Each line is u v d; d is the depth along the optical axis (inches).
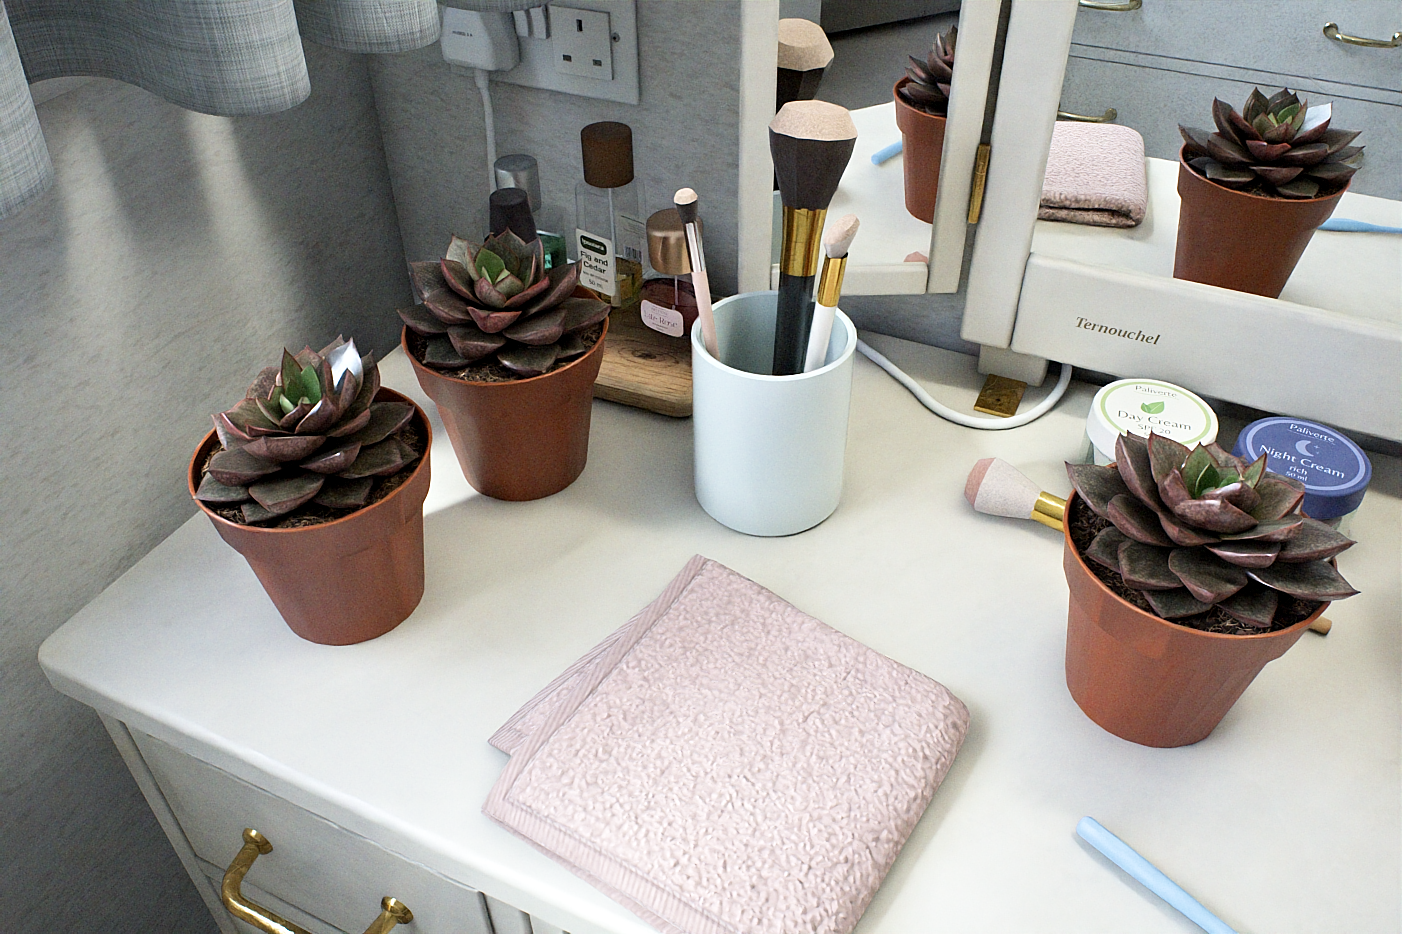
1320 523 16.54
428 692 19.73
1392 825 17.48
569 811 16.96
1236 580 16.21
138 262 26.29
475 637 20.72
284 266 30.73
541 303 21.29
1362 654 20.21
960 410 26.01
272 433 17.80
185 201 27.07
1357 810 17.70
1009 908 16.51
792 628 19.73
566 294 21.47
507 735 18.50
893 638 20.63
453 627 20.91
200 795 21.85
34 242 23.70
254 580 21.90
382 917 20.45
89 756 28.88
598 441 25.22
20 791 27.13
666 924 16.20
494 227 25.32
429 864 17.94
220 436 18.93
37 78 20.12
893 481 24.07
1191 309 22.94
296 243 30.92
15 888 27.74
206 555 22.45
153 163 25.93
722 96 27.44
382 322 35.33
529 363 21.12
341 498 18.36
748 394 20.53
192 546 22.66
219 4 17.67
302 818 20.17
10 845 27.26
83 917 30.14
